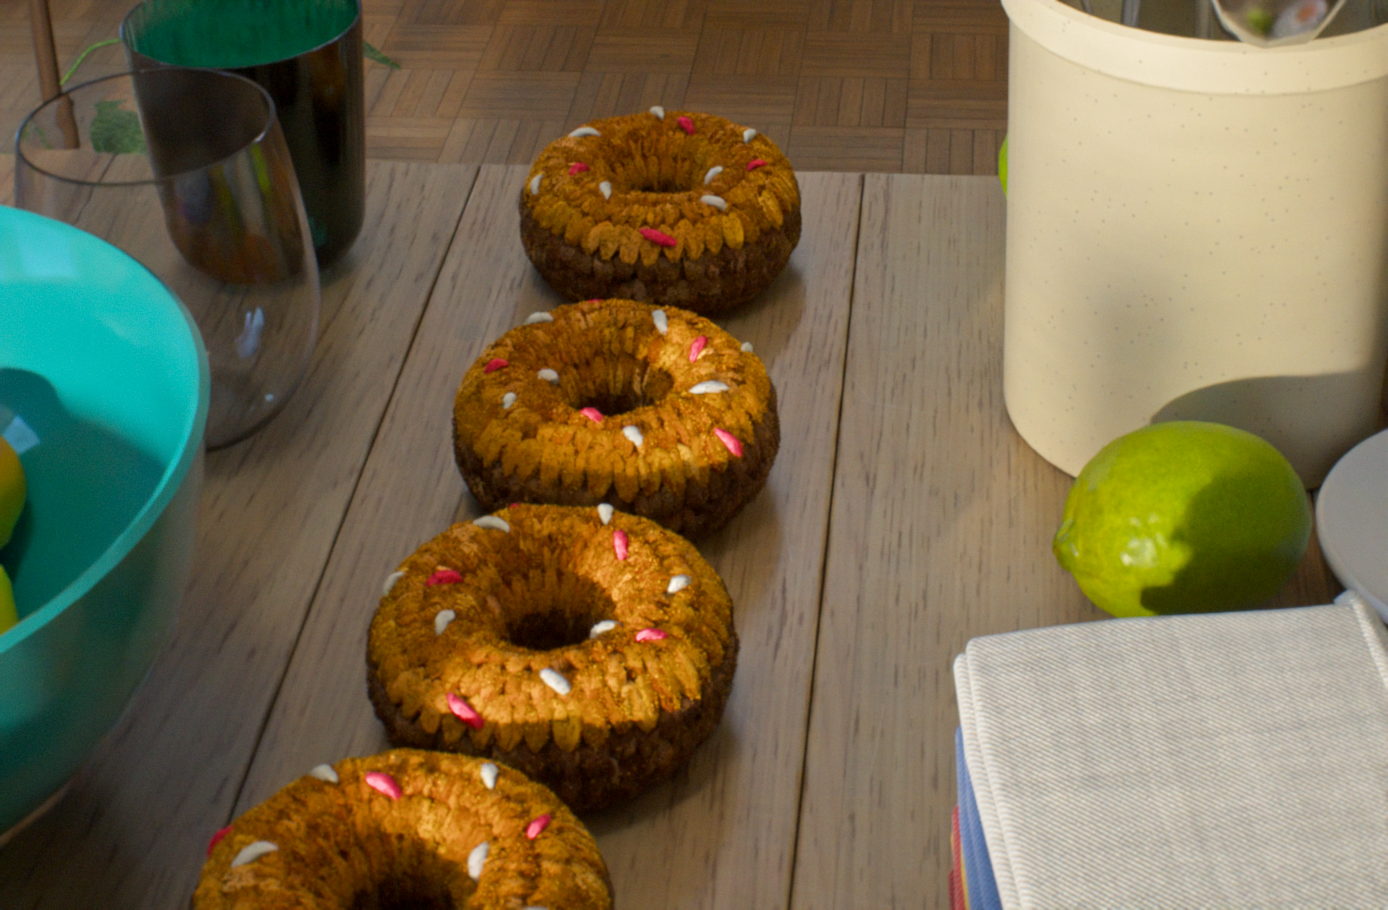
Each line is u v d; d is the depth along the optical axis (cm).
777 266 81.0
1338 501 68.9
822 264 83.7
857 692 64.0
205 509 71.3
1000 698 51.8
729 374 69.8
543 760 57.8
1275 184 65.4
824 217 86.6
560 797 58.3
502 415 68.4
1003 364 78.1
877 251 84.5
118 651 53.2
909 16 283.8
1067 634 53.7
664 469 67.2
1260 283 67.0
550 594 63.1
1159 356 68.5
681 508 67.7
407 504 71.6
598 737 58.0
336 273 83.4
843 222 86.3
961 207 87.2
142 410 63.2
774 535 70.2
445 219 86.7
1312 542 69.5
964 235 85.4
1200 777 49.5
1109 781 49.4
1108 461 64.6
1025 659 52.9
